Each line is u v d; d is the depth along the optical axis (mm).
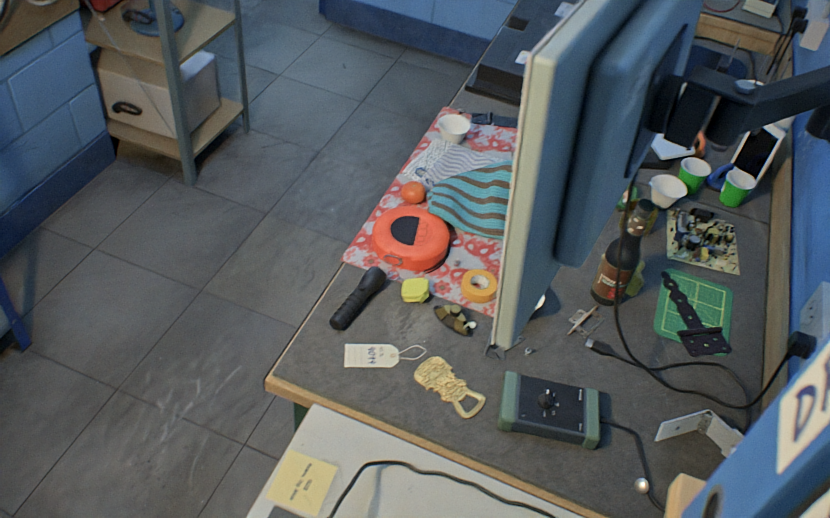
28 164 2267
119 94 2524
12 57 2062
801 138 1649
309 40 3414
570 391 1144
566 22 524
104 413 1941
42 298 2191
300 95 3087
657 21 607
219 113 2738
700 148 1651
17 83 2112
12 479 1784
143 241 2395
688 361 1250
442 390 1154
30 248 2324
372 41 3468
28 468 1809
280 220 2531
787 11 2176
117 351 2083
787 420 289
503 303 639
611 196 696
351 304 1230
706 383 1226
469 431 1112
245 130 2847
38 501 1753
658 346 1272
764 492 286
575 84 538
